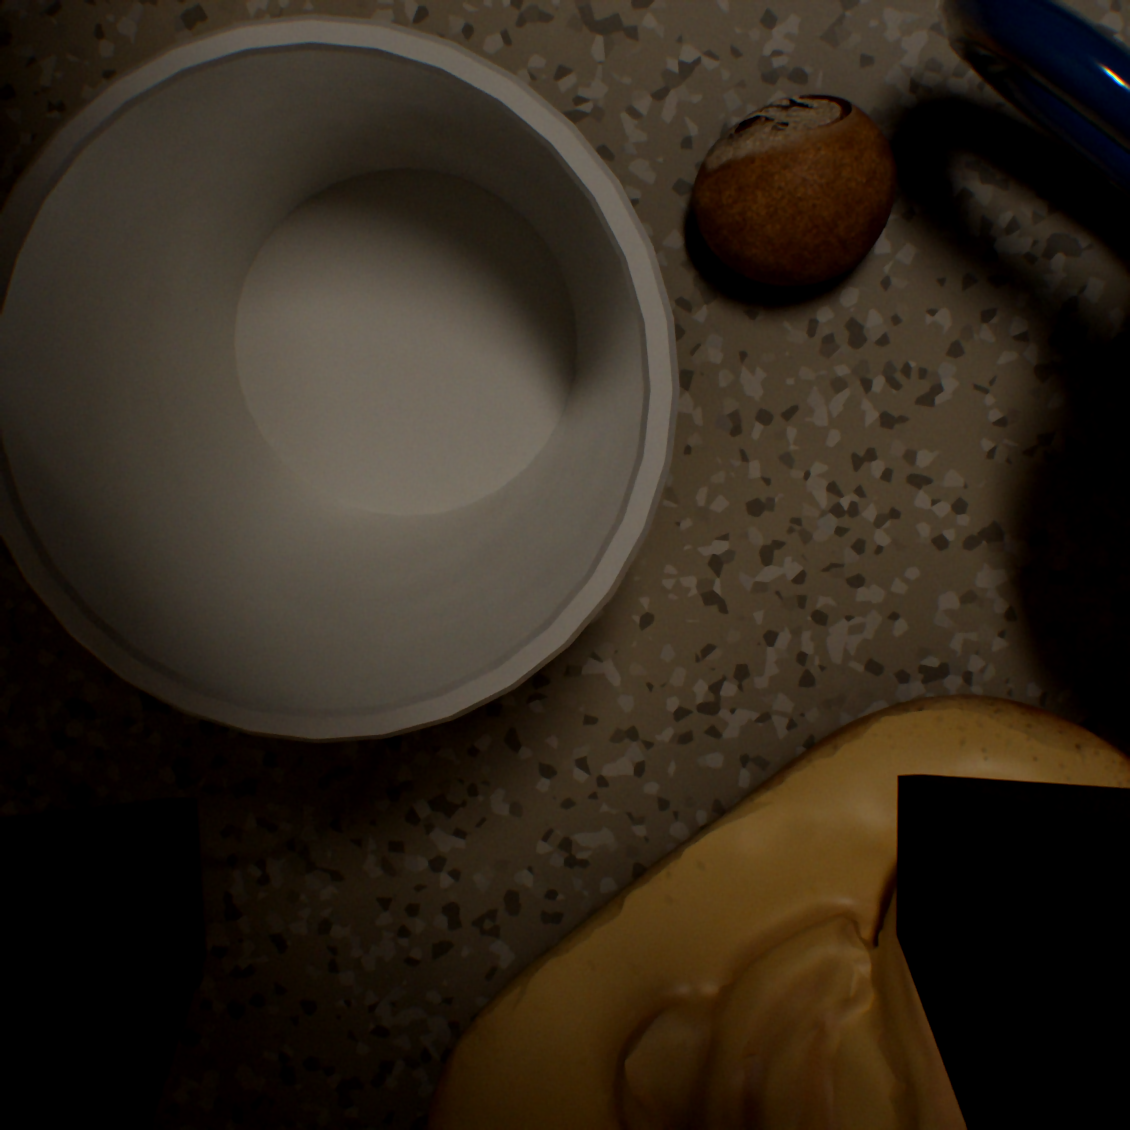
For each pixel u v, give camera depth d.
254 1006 0.364
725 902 0.323
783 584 0.347
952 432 0.342
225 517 0.317
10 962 0.110
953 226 0.337
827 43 0.334
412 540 0.331
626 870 0.356
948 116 0.335
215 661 0.282
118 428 0.302
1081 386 0.339
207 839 0.360
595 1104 0.330
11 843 0.113
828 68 0.335
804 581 0.347
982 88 0.334
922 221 0.337
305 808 0.358
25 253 0.271
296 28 0.261
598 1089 0.329
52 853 0.117
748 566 0.347
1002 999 0.126
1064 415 0.340
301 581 0.312
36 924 0.114
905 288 0.339
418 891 0.359
